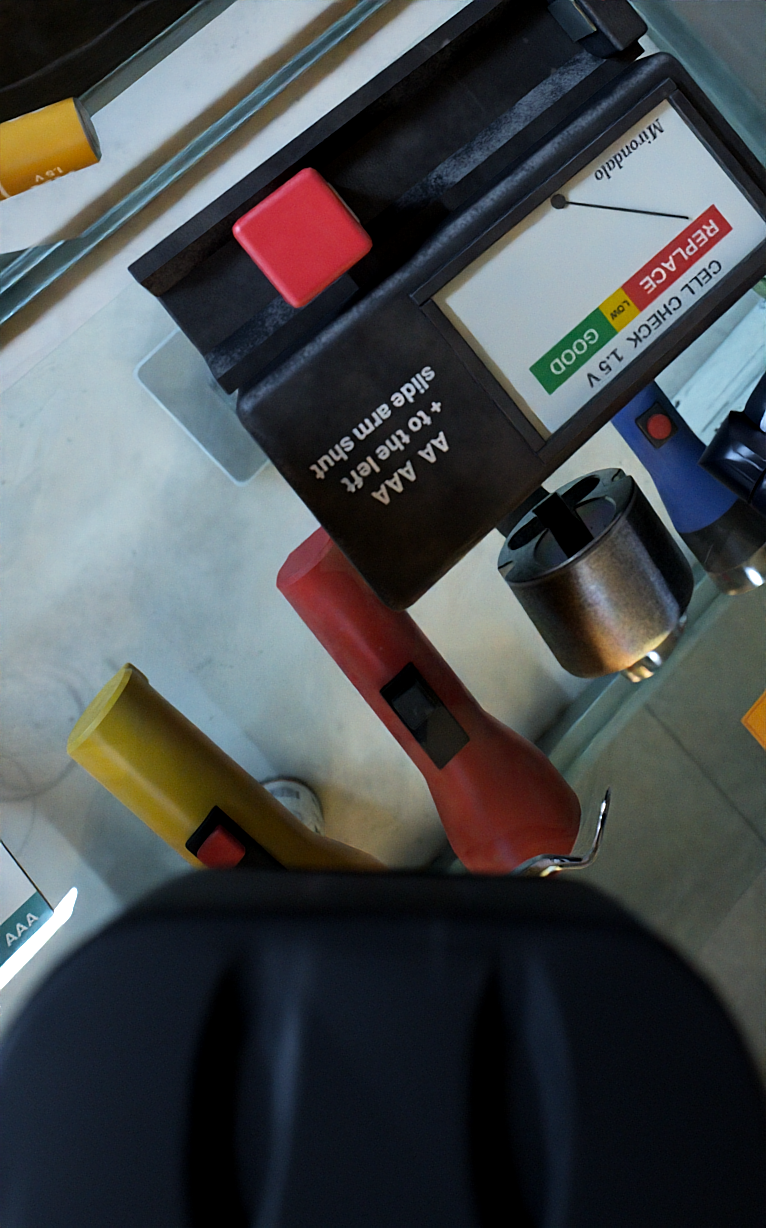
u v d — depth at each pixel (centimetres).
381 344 20.1
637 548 20.0
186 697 65.9
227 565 67.5
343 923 6.8
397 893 7.7
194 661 66.3
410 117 23.0
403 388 20.0
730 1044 6.6
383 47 74.5
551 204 21.0
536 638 70.1
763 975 109.2
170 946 6.7
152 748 40.4
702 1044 6.6
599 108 21.7
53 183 77.6
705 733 111.8
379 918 6.8
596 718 68.1
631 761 110.1
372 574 19.5
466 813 41.7
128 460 67.4
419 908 7.1
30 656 64.8
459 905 7.2
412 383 20.1
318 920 6.8
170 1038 6.5
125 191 68.7
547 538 21.3
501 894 7.9
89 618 65.6
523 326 20.6
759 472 20.8
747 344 72.3
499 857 41.2
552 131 22.4
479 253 20.4
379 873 8.8
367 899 7.4
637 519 20.3
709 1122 6.4
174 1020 6.5
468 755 42.2
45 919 42.1
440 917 6.9
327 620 42.1
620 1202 6.2
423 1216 6.2
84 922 63.2
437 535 19.7
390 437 19.9
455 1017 6.6
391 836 66.8
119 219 69.4
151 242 69.7
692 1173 6.3
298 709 66.9
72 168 21.2
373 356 20.0
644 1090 6.5
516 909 7.2
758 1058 107.9
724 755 111.8
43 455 66.6
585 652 19.8
